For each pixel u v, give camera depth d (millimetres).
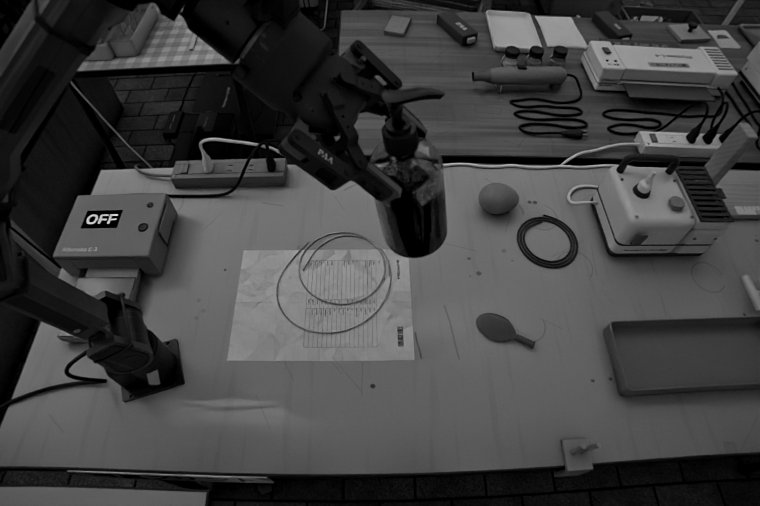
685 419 684
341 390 709
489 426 681
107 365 574
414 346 750
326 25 2498
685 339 755
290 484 1262
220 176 901
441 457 656
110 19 297
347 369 727
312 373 722
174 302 784
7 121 313
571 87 1123
